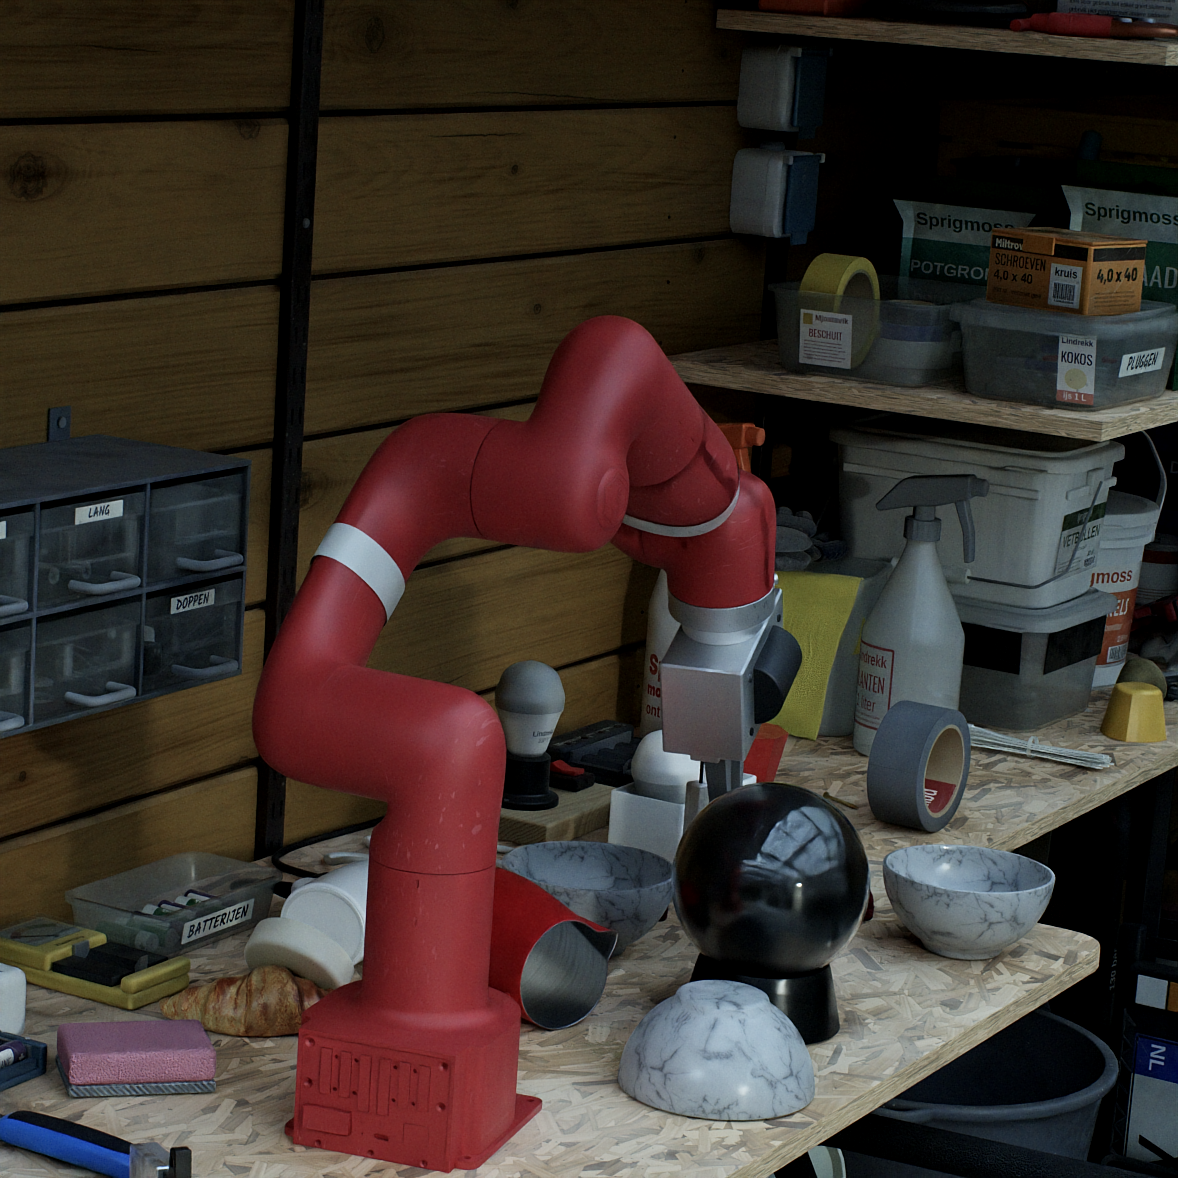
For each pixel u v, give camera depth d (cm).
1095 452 326.4
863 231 348.3
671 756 269.5
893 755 284.3
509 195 286.1
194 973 237.3
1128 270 296.2
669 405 218.6
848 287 311.8
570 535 212.4
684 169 312.4
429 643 286.3
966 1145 241.4
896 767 284.0
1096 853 399.2
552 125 290.4
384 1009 206.7
